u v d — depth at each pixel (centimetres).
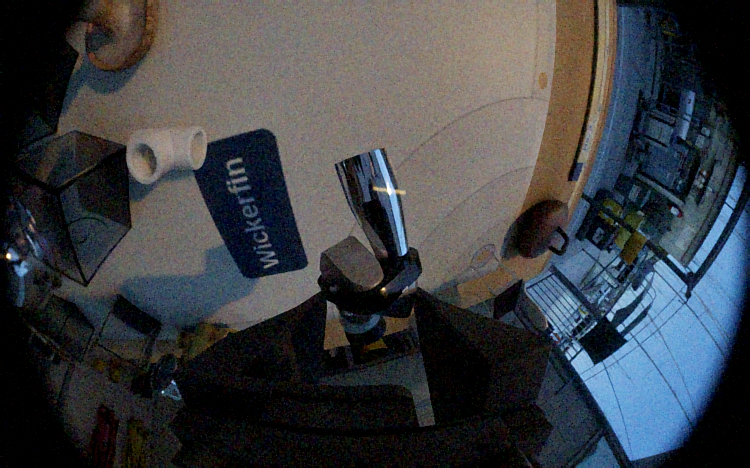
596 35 10.9
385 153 8.3
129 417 59.9
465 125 16.1
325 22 9.2
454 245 24.8
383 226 9.0
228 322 21.9
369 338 10.9
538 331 174.4
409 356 116.2
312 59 10.5
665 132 95.4
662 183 186.6
